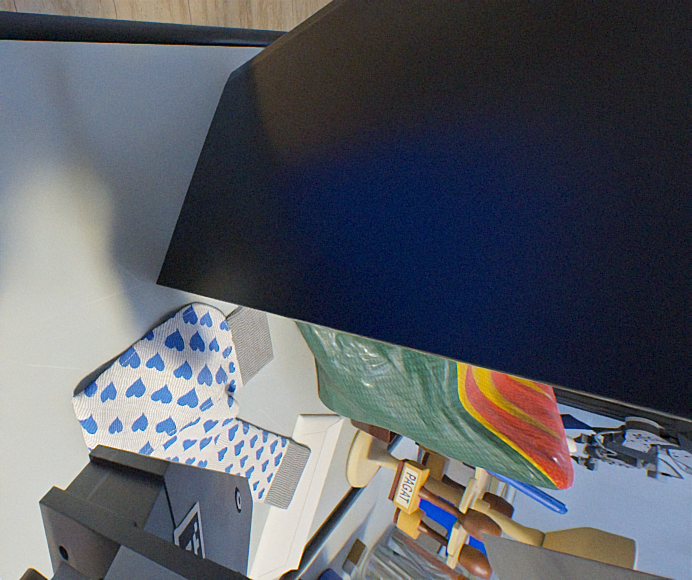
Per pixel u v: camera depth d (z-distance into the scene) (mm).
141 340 166
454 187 66
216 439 207
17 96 116
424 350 63
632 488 1363
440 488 318
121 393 156
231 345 204
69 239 136
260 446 246
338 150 94
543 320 51
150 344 166
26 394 138
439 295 63
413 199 72
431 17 82
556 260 52
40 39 120
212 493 80
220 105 165
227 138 148
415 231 70
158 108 149
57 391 146
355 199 85
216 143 156
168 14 938
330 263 85
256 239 112
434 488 322
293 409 272
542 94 59
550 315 51
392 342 68
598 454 1120
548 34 61
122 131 141
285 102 121
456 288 61
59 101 124
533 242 54
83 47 126
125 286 156
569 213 52
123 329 160
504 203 59
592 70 54
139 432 165
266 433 249
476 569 283
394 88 85
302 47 123
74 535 52
